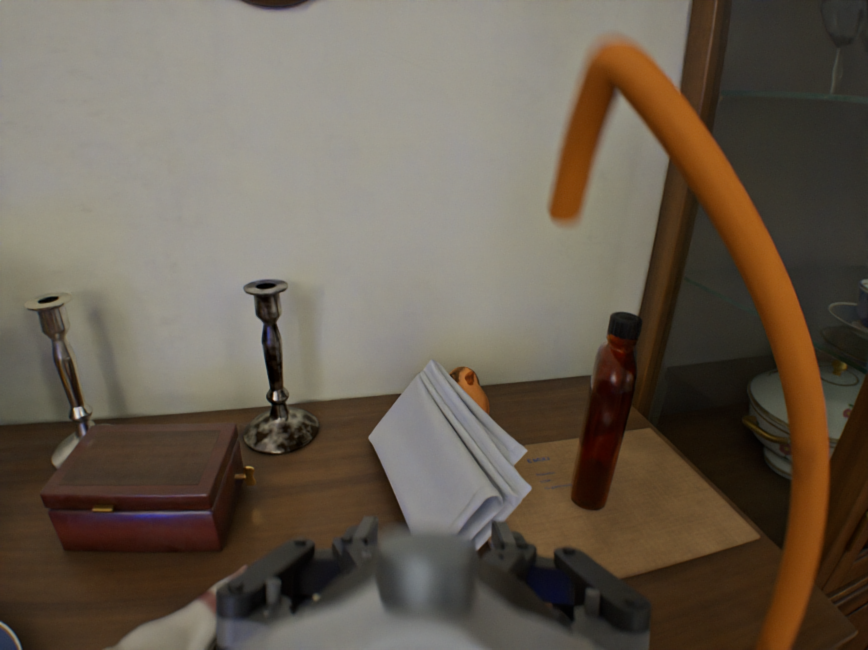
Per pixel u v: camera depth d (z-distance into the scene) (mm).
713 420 869
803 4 626
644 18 612
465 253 689
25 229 542
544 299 750
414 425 553
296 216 616
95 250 573
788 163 730
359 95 577
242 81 541
